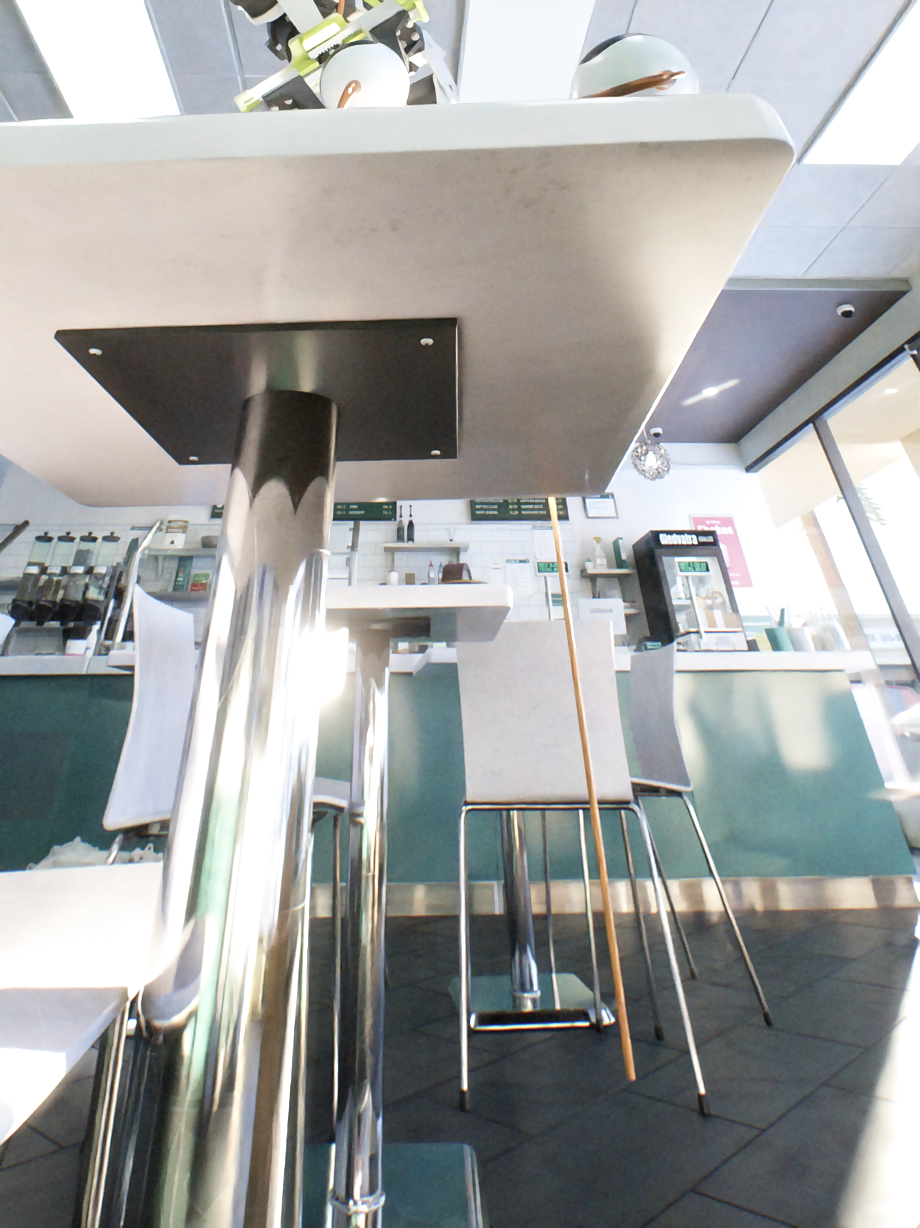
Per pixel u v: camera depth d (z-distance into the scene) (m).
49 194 0.321
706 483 6.733
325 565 0.431
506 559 6.218
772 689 3.352
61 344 0.426
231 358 0.443
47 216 0.334
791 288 4.635
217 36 3.049
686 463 6.861
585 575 6.045
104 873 0.457
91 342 0.424
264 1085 0.285
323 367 0.455
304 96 0.531
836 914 2.765
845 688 3.363
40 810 2.984
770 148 0.300
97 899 0.413
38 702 3.237
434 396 0.493
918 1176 1.086
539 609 5.958
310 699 0.380
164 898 0.322
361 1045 1.069
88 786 3.041
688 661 3.333
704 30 3.045
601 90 0.350
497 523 6.421
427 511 6.482
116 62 3.136
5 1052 0.218
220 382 0.472
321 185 0.317
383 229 0.345
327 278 0.380
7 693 3.257
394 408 0.510
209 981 0.297
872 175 3.830
